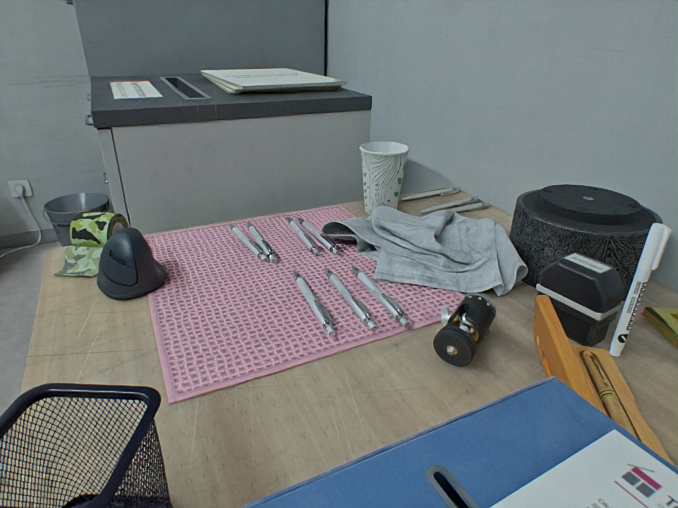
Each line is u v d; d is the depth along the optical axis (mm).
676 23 526
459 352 416
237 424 363
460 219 714
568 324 469
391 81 1063
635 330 484
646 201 590
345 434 356
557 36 663
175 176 745
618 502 223
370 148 766
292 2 1226
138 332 468
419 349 450
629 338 471
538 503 222
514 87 748
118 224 624
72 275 565
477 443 258
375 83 1127
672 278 578
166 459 333
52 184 2300
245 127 762
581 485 231
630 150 597
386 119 1110
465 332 414
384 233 651
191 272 577
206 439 350
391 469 243
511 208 798
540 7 680
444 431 266
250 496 308
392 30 1025
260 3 1194
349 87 1251
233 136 760
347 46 1221
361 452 341
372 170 722
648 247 396
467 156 876
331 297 528
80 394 258
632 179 601
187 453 338
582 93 643
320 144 833
